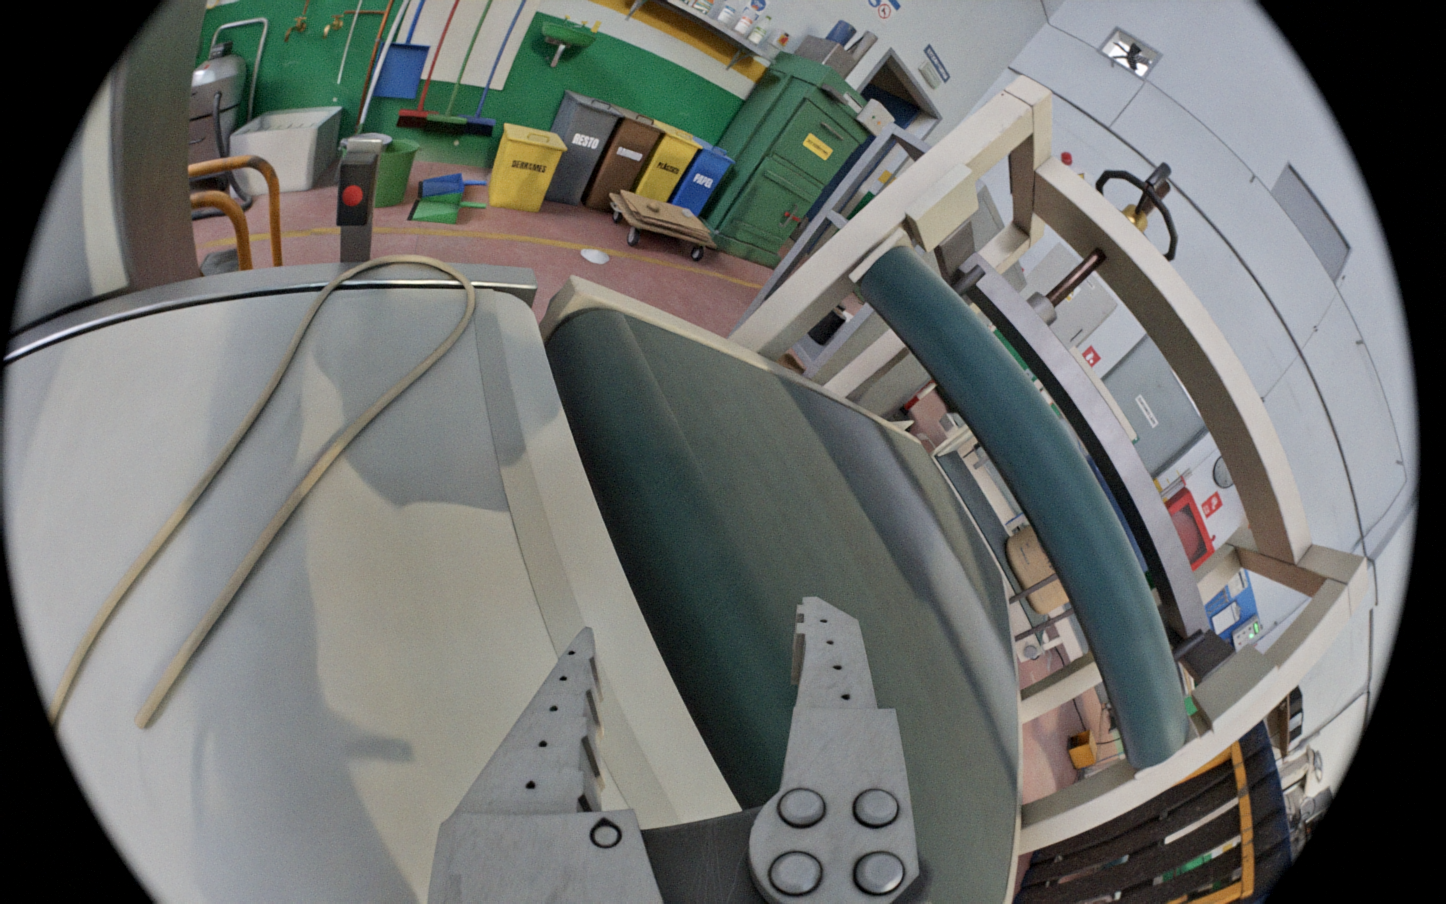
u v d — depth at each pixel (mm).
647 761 117
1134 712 175
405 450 136
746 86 1991
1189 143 939
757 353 503
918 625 328
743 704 169
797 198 2410
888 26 1683
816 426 462
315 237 893
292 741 56
